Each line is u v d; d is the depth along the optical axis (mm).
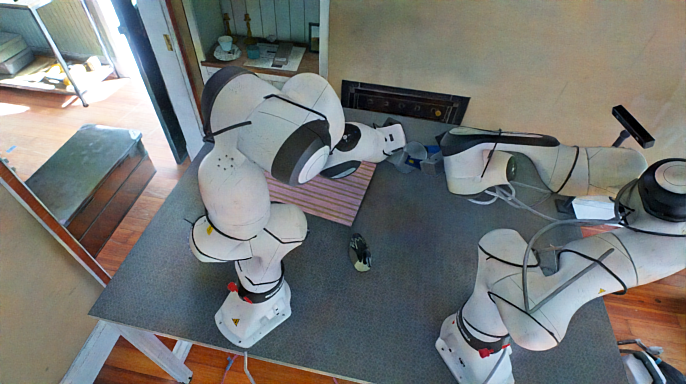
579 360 942
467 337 851
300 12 2039
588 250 651
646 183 631
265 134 475
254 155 496
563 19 1494
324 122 524
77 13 2869
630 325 1865
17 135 2655
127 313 973
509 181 877
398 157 951
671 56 1519
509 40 1599
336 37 1735
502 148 807
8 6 2333
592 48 1558
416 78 1822
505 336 783
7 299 1131
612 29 1486
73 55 3167
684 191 589
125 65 3150
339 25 1688
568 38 1546
